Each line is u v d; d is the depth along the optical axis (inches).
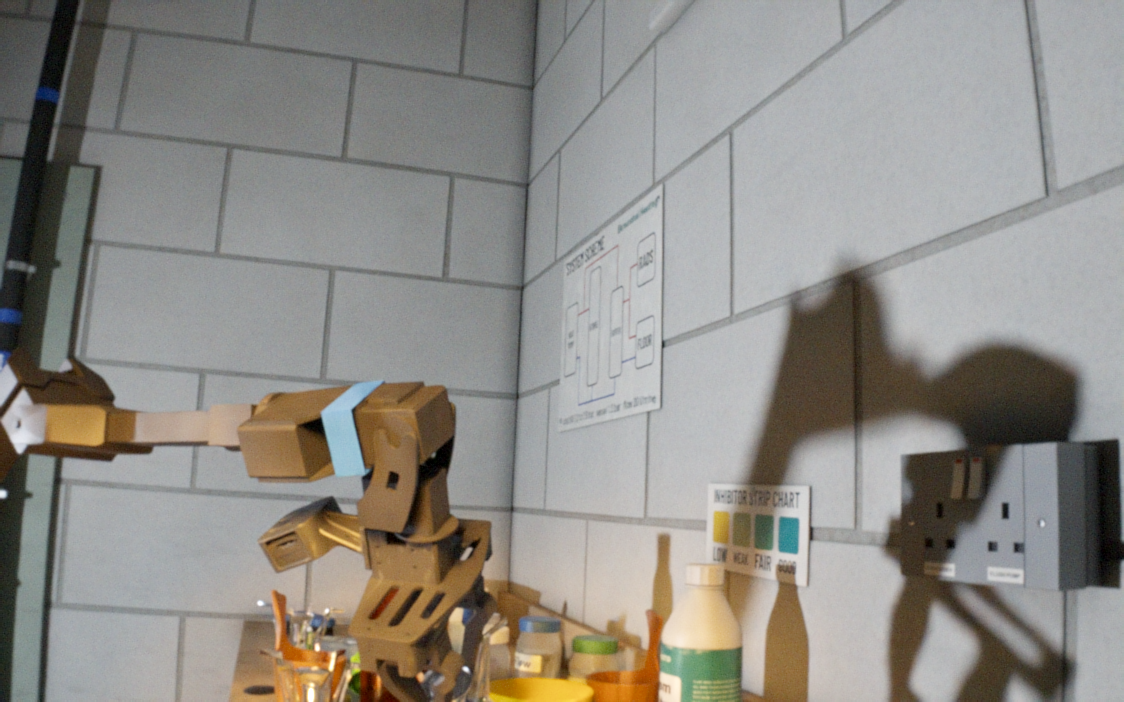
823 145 32.94
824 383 31.58
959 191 25.59
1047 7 22.51
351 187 70.63
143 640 60.43
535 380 67.31
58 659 58.39
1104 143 20.52
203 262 66.21
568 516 57.28
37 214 62.25
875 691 26.75
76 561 59.96
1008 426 22.94
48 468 59.73
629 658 43.20
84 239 63.45
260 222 68.02
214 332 65.63
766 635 33.28
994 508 21.04
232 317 66.21
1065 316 21.40
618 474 49.53
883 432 28.10
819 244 32.67
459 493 69.16
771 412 34.86
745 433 36.64
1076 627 19.95
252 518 64.24
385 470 20.59
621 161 54.00
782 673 31.90
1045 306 22.08
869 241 29.73
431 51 74.61
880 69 29.80
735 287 38.67
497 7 77.15
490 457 70.37
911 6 28.31
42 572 58.41
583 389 56.25
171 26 68.33
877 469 28.18
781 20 36.69
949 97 26.28
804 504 31.72
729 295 39.18
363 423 20.69
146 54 67.34
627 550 47.24
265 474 20.91
